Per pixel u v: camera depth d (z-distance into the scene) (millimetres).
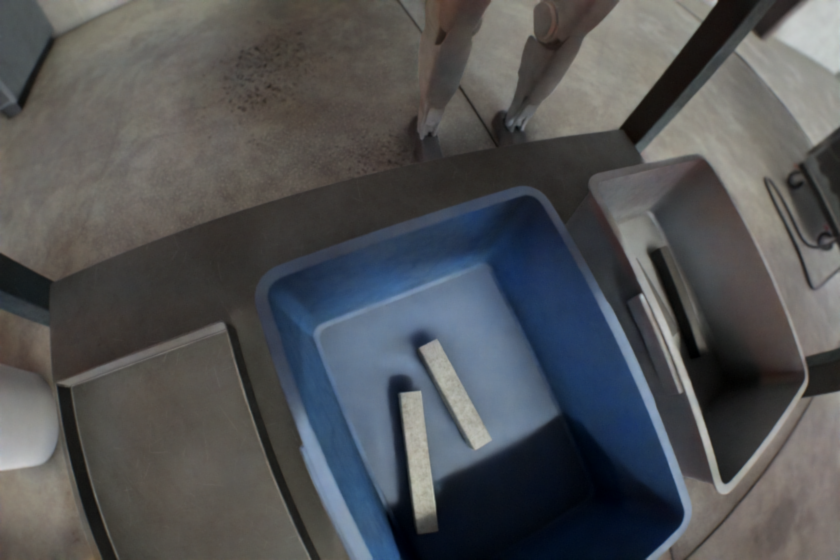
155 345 361
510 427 413
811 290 902
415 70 937
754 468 625
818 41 2770
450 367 407
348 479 276
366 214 499
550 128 920
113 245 639
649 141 645
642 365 370
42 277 372
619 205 481
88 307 390
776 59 2060
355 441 383
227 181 732
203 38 922
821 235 986
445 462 389
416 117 792
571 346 374
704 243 482
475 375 432
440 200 523
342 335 429
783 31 2520
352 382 410
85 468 305
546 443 409
